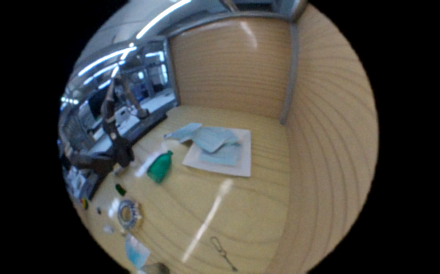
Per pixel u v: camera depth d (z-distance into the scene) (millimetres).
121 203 209
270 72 502
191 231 214
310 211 118
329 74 108
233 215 257
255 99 677
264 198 289
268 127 612
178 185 351
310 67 214
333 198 66
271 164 398
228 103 802
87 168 115
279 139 516
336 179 80
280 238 156
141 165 423
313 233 59
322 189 115
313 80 214
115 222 140
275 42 348
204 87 796
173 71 790
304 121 309
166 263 89
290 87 467
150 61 4037
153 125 703
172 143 550
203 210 276
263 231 196
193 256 138
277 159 413
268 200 280
